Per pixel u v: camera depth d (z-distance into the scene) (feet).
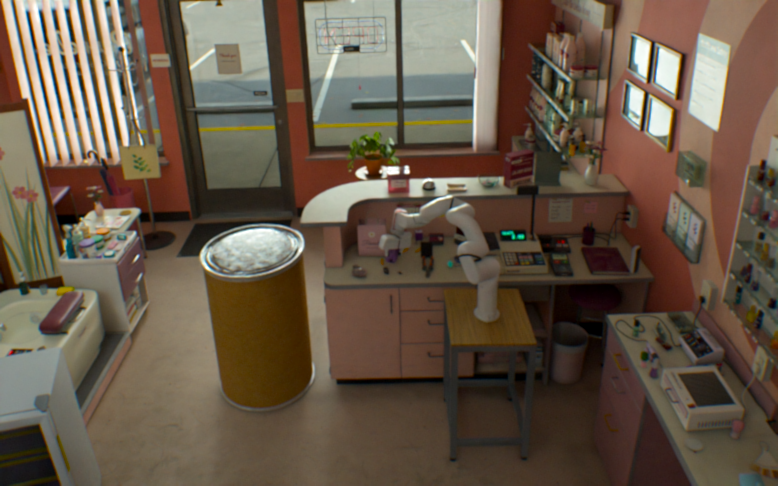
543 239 11.924
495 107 17.461
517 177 12.193
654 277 10.912
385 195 12.124
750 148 7.806
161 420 11.391
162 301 15.027
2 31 17.019
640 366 8.289
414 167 18.340
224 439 10.933
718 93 8.553
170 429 11.178
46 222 13.020
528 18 16.745
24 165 12.505
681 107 9.710
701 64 9.004
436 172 18.390
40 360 8.844
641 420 8.202
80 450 9.129
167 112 17.814
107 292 13.145
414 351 11.561
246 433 11.053
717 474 6.543
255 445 10.788
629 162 11.910
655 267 10.860
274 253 11.191
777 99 7.177
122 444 10.842
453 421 9.999
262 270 10.673
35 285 13.345
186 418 11.429
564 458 10.246
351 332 11.426
